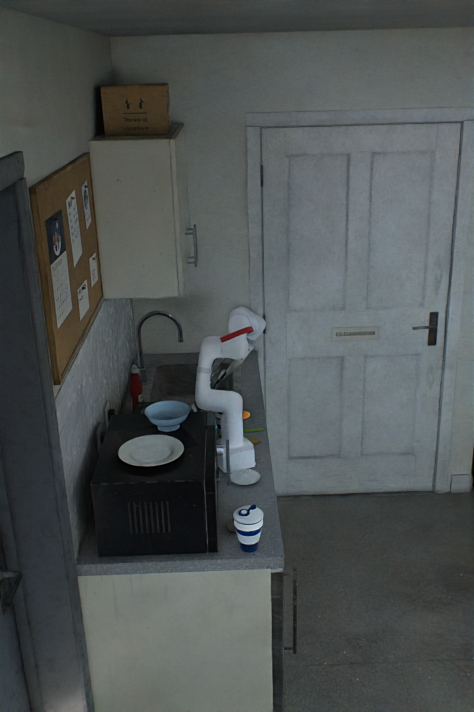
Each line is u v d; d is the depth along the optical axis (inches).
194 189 140.30
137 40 130.70
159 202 108.95
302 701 112.23
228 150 137.89
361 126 137.02
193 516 86.11
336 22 105.39
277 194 141.06
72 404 88.23
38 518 80.03
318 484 164.25
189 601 89.73
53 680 88.15
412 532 151.77
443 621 127.46
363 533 151.88
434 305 149.94
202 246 144.27
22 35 72.55
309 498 164.62
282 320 150.20
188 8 73.19
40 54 79.60
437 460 162.52
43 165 79.21
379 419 159.44
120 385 127.22
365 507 160.74
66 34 93.59
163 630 91.20
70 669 87.62
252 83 133.79
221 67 132.68
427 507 160.13
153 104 110.83
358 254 145.73
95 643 91.63
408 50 132.52
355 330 151.28
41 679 88.04
